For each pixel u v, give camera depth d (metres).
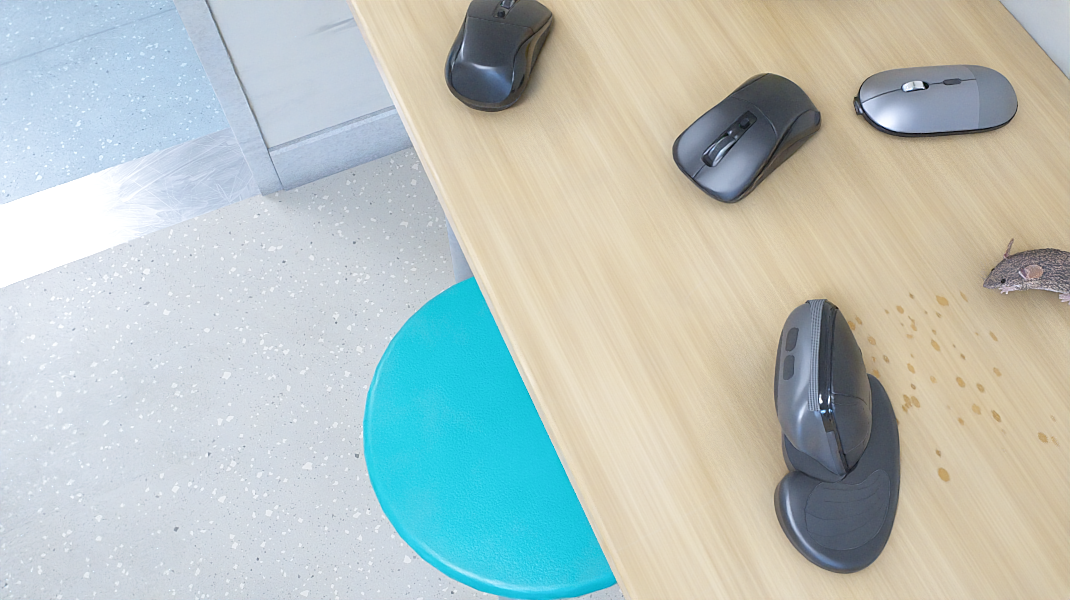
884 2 0.701
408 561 1.244
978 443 0.544
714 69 0.671
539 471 0.832
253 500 1.282
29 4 1.700
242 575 1.236
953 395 0.558
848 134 0.645
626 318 0.582
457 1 0.702
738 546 0.518
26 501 1.281
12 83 1.616
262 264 1.449
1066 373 0.564
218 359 1.377
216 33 1.196
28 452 1.313
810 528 0.510
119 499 1.282
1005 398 0.557
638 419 0.552
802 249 0.604
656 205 0.619
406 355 0.885
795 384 0.503
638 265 0.599
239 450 1.314
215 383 1.360
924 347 0.572
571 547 0.803
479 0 0.670
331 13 1.257
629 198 0.622
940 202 0.620
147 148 1.551
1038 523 0.523
